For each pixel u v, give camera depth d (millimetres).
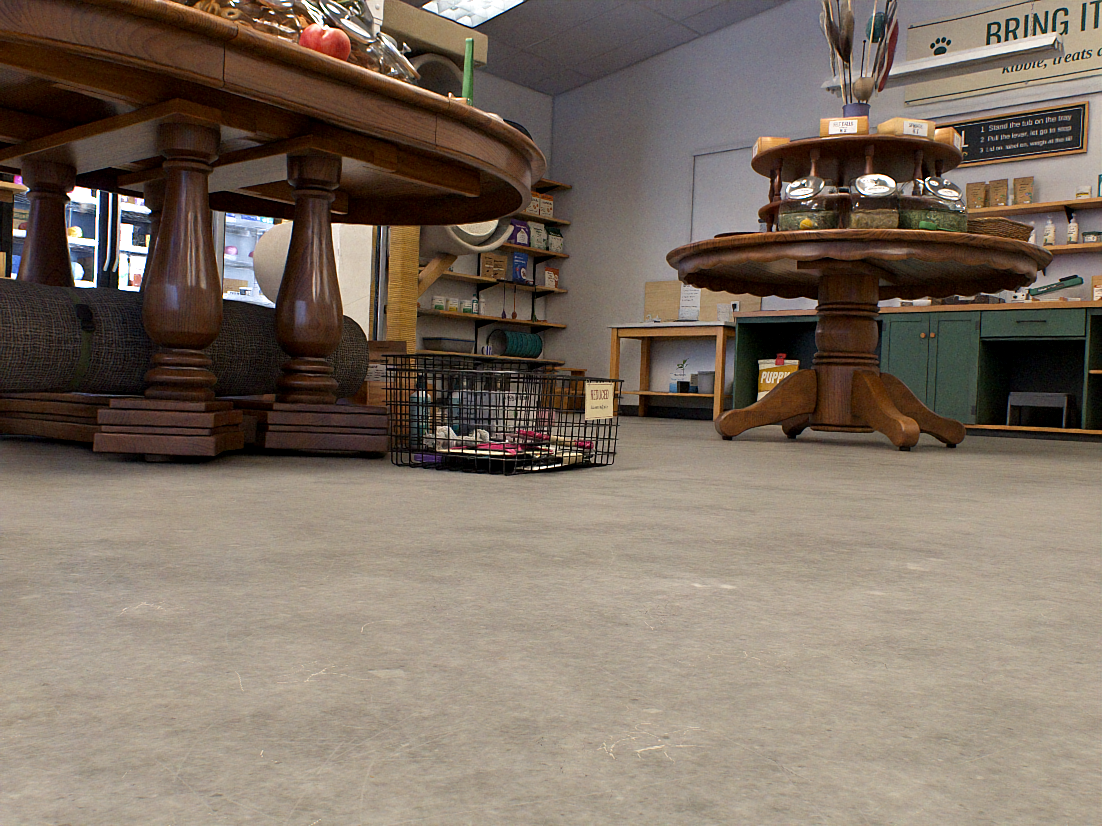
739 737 447
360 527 1078
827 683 540
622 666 558
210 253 1973
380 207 3117
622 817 356
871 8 7813
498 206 2901
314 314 2151
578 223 9806
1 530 959
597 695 502
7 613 626
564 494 1535
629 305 9366
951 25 7383
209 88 1994
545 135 9996
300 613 657
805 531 1196
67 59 1781
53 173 2322
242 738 421
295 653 558
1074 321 6240
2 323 1816
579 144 9813
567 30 8605
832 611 732
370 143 2350
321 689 494
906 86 7607
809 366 8101
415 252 4793
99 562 812
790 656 595
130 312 2029
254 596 705
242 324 2243
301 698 478
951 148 3871
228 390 2252
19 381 1873
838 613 725
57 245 2343
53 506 1152
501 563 884
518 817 353
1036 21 6990
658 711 480
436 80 4859
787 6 8306
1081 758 437
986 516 1454
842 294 4076
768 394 4133
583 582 808
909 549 1076
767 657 591
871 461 2869
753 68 8514
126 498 1258
